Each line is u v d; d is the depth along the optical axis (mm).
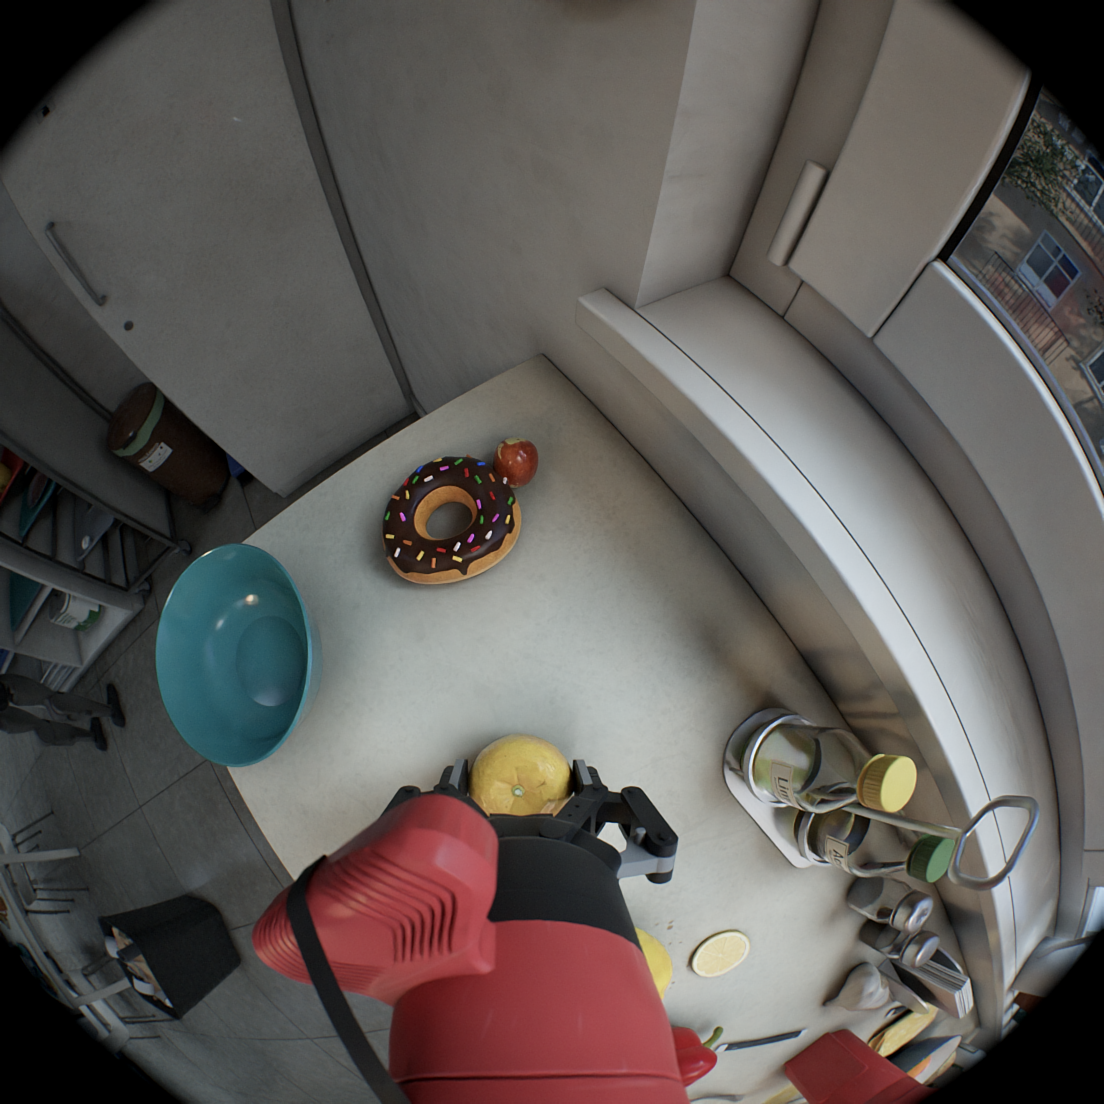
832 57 66
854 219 134
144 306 478
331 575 303
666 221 177
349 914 57
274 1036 511
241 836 902
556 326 328
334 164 516
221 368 752
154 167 265
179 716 203
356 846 69
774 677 282
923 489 200
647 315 234
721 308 241
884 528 190
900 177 93
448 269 436
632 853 147
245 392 860
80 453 690
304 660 274
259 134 369
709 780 257
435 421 351
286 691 265
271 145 407
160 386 647
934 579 180
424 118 239
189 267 500
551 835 145
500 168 231
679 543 317
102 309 394
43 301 399
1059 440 89
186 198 374
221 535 1254
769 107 116
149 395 858
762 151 149
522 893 90
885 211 115
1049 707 133
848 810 180
